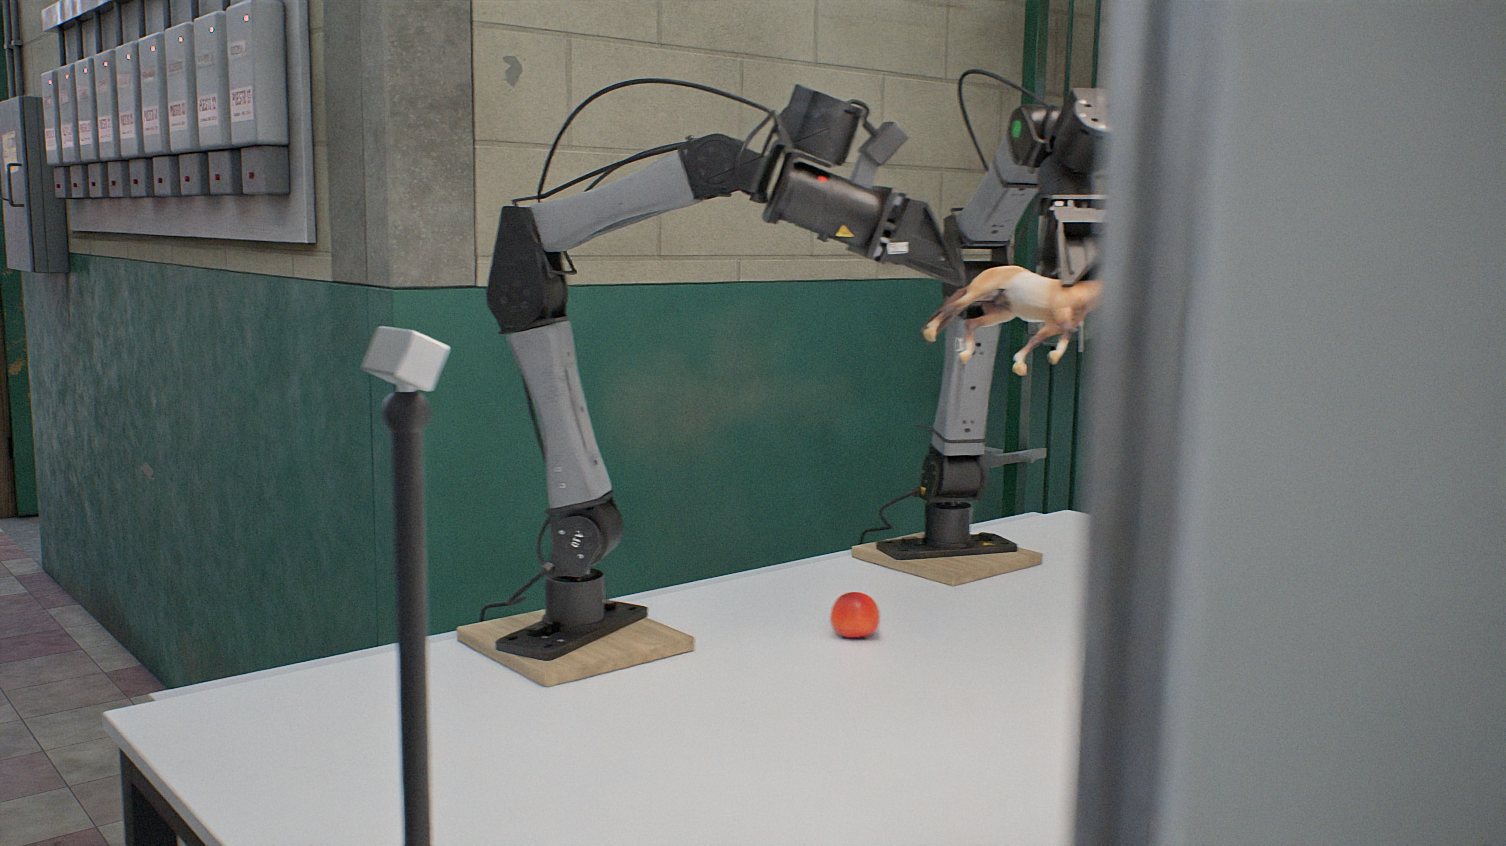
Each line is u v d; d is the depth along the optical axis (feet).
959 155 9.963
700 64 8.315
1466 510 1.416
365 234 7.401
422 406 2.460
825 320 9.295
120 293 11.597
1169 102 1.074
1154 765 1.116
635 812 3.396
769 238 8.866
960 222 5.519
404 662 2.532
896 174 9.559
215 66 8.281
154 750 3.739
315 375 8.164
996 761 3.758
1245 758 1.162
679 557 8.725
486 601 7.824
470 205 7.423
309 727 3.927
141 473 11.573
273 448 8.873
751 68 8.580
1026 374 9.988
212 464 9.955
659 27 8.081
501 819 3.343
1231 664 1.124
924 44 9.570
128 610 12.362
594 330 8.064
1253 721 1.163
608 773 3.633
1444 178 1.274
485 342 7.596
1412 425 1.299
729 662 4.571
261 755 3.717
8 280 17.396
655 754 3.768
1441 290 1.302
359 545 7.851
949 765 3.725
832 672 4.485
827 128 4.182
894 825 3.346
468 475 7.637
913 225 4.249
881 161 4.271
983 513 10.701
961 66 9.850
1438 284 1.296
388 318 7.248
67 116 11.392
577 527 4.519
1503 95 1.339
